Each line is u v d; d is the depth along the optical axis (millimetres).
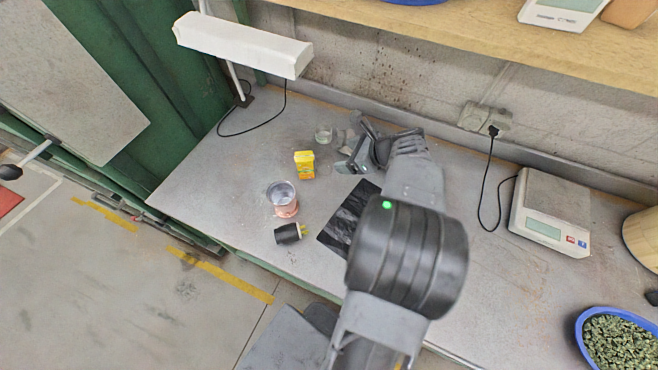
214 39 510
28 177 1833
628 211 796
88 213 1695
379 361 226
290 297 1445
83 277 1489
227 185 830
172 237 1617
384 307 209
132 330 1355
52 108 554
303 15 800
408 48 746
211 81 1021
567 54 377
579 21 392
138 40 701
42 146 575
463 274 187
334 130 956
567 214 724
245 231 751
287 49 481
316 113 1001
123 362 1283
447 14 433
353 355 233
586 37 401
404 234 199
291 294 1453
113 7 623
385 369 231
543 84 674
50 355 1295
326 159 887
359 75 894
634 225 722
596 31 410
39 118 540
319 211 786
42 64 515
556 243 696
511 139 848
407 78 826
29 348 1310
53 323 1368
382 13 433
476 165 880
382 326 210
